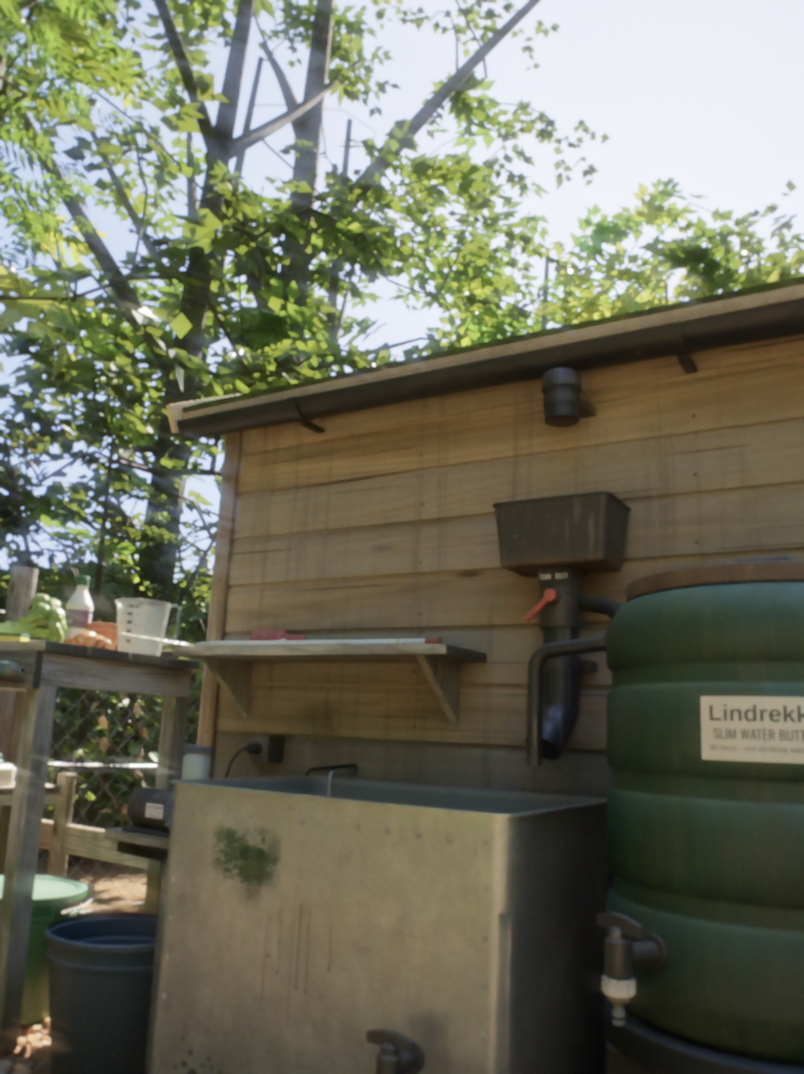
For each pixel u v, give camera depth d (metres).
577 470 1.739
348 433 2.083
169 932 1.399
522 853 1.158
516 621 1.737
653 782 1.077
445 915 1.155
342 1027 1.198
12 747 2.326
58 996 1.464
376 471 2.005
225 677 1.990
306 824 1.304
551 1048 1.196
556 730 1.505
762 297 1.525
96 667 1.849
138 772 3.088
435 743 1.781
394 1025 1.158
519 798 1.598
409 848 1.205
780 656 1.000
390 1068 1.073
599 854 1.426
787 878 0.942
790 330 1.483
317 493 2.084
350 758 1.873
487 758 1.706
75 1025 1.439
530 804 1.584
